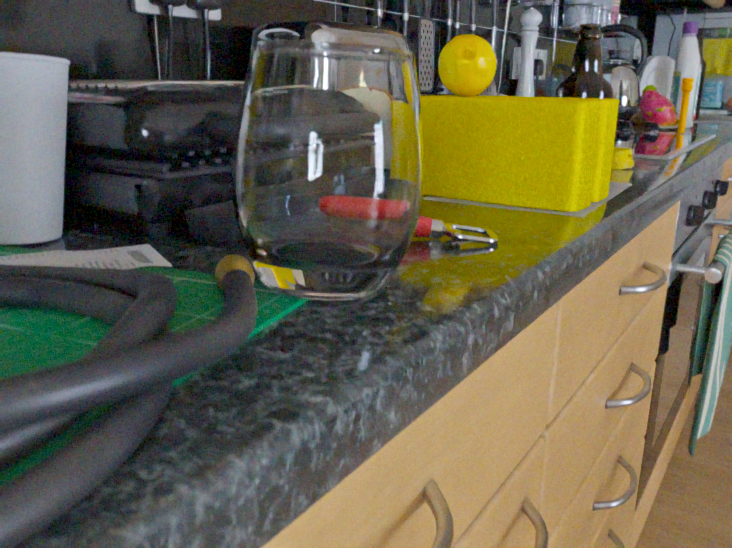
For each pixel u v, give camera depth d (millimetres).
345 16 1197
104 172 506
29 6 724
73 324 326
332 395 263
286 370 284
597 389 752
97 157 515
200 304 356
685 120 1603
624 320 821
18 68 444
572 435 685
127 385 213
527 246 499
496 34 1751
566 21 2095
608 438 877
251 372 281
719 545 1538
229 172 536
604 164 665
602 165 662
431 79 1399
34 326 323
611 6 2259
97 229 540
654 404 1189
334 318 345
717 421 2099
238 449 223
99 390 205
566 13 2091
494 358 451
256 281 397
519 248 493
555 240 518
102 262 431
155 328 255
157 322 258
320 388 267
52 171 482
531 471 576
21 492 174
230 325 268
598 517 894
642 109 1716
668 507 1673
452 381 345
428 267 441
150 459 217
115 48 820
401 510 366
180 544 194
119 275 341
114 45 819
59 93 476
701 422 1275
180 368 232
